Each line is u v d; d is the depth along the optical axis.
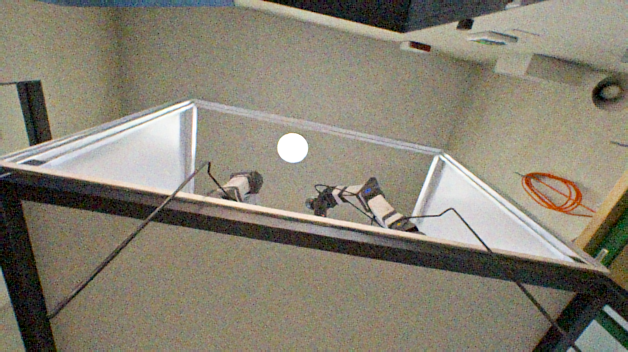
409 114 2.758
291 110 2.737
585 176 1.445
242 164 2.958
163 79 2.613
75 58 2.087
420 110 2.743
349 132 1.599
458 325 0.806
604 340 4.078
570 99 1.604
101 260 0.705
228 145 2.874
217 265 0.713
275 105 2.717
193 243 0.686
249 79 2.619
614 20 0.698
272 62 2.562
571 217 1.477
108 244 0.686
